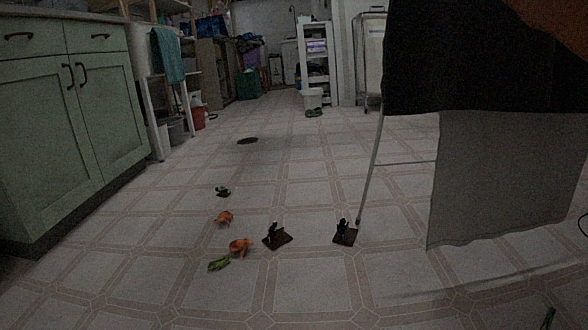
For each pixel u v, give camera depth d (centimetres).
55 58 74.6
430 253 59.6
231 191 106.6
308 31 279.0
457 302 44.4
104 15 97.0
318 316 48.6
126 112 121.9
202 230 82.3
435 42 25.4
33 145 67.5
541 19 9.1
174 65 148.3
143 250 74.0
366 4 210.2
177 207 98.2
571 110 29.5
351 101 248.2
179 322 49.3
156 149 149.5
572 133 34.9
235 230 80.8
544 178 38.9
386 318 45.3
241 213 90.0
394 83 27.2
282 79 550.2
